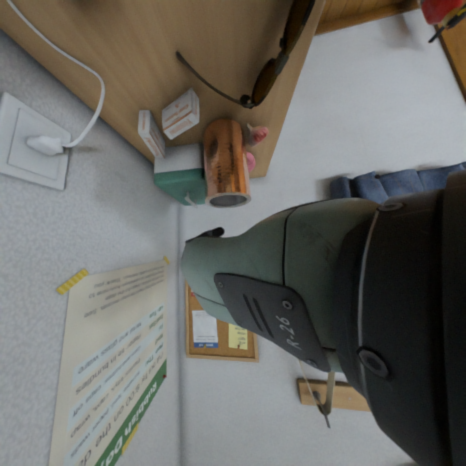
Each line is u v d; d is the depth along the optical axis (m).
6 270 0.168
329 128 0.600
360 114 0.588
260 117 0.312
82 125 0.266
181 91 0.251
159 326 0.441
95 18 0.167
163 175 0.371
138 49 0.195
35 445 0.178
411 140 0.541
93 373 0.248
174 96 0.258
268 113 0.304
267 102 0.279
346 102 0.606
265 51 0.205
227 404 0.501
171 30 0.180
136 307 0.356
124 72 0.219
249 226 0.589
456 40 0.588
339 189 0.505
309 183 0.577
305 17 0.144
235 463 0.471
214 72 0.226
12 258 0.173
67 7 0.159
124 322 0.318
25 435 0.171
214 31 0.183
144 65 0.212
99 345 0.262
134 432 0.320
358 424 0.437
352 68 0.626
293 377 0.483
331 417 0.450
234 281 0.054
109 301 0.288
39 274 0.194
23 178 0.183
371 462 0.419
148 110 0.280
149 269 0.416
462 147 0.510
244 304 0.054
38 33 0.173
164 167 0.375
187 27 0.178
